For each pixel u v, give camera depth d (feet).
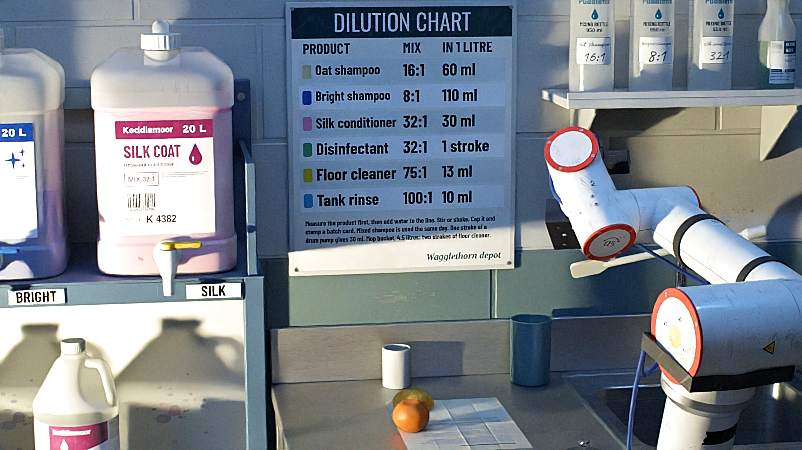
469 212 9.826
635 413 9.749
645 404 9.751
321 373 9.843
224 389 9.651
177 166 8.397
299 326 9.821
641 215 7.237
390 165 9.695
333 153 9.627
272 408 9.891
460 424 8.973
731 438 6.232
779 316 6.016
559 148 7.399
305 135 9.581
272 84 9.521
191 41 9.399
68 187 9.446
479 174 9.791
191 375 9.604
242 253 9.117
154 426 9.627
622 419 9.741
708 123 9.988
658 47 9.347
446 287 9.921
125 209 8.402
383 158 9.680
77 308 9.422
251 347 8.567
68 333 9.441
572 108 9.157
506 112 9.745
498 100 9.724
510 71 9.702
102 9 9.286
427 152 9.716
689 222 7.021
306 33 9.469
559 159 7.365
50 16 9.247
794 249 10.234
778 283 6.144
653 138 9.949
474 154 9.763
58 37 9.277
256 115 9.540
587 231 7.166
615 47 9.804
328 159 9.629
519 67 9.734
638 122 9.916
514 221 9.883
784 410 9.765
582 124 9.546
